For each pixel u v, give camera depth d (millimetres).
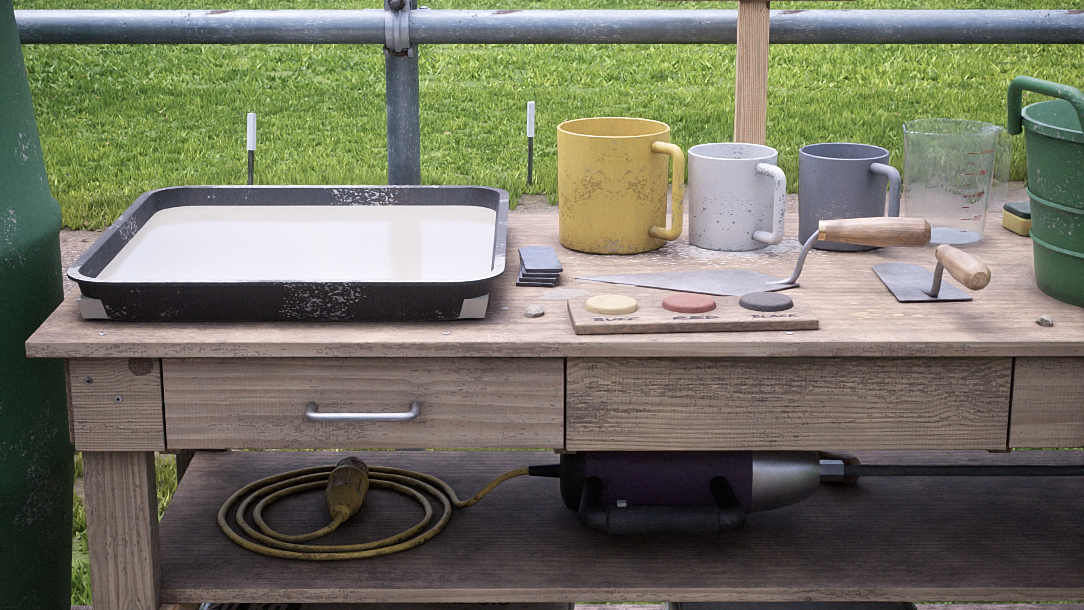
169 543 2141
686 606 2243
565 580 2040
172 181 18827
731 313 1930
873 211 2234
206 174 19300
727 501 2077
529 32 2506
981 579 2044
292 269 2054
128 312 1932
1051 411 1913
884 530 2180
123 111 23076
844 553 2114
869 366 1899
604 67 26885
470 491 2302
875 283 2097
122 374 1896
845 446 1923
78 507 10108
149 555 1976
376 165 19751
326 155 20237
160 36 2507
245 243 2173
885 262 2192
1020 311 1982
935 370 1900
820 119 22513
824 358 1896
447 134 21316
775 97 24387
